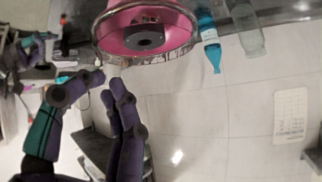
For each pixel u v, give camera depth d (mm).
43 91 1295
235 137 525
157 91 836
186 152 708
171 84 765
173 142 768
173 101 760
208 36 443
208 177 603
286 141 334
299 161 261
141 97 935
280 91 375
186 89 703
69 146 1672
